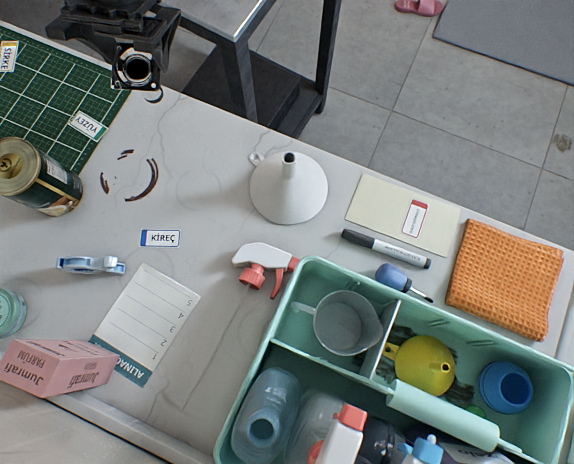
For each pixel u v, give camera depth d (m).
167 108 0.739
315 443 0.405
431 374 0.577
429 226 0.680
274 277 0.658
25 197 0.585
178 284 0.653
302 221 0.677
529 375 0.615
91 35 0.492
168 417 0.602
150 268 0.660
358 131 1.688
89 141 0.717
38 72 0.754
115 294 0.650
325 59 1.389
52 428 0.487
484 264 0.654
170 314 0.641
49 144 0.715
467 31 1.811
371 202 0.691
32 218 0.683
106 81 0.749
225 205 0.690
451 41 1.791
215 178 0.703
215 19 0.753
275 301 0.648
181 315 0.641
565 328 0.640
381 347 0.542
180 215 0.685
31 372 0.461
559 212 1.598
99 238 0.674
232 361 0.624
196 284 0.655
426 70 1.767
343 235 0.663
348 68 1.768
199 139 0.723
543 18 1.832
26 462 0.388
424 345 0.606
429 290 0.654
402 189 0.697
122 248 0.670
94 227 0.679
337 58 1.781
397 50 1.794
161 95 0.634
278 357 0.623
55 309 0.643
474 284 0.641
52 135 0.720
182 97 0.745
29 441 0.431
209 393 0.611
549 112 1.715
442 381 0.590
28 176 0.568
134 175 0.704
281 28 1.822
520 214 1.595
